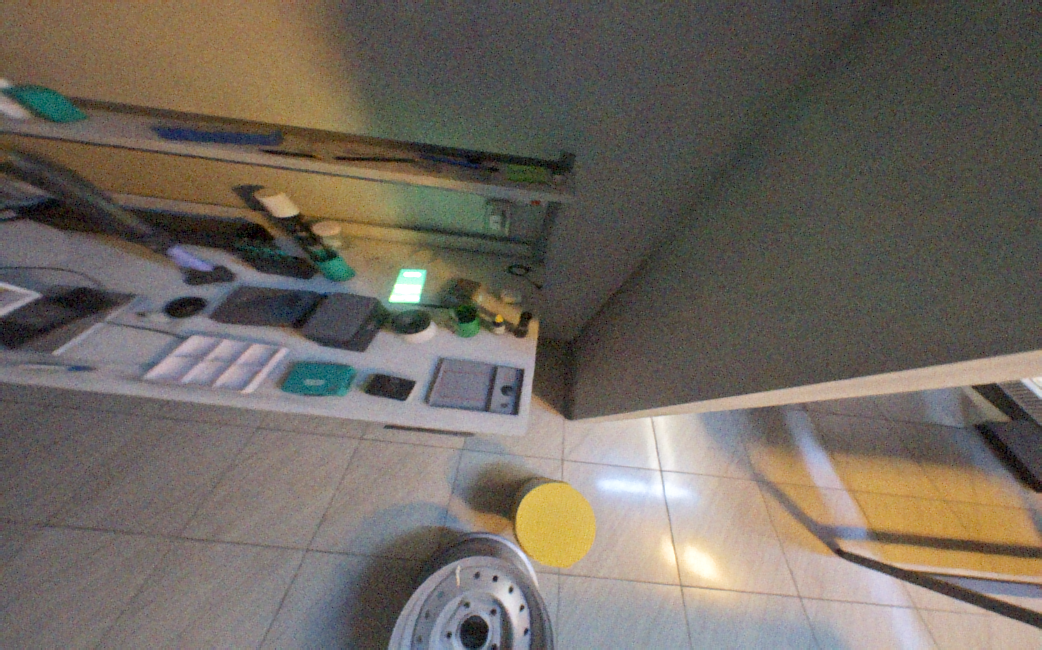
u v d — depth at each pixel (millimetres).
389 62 456
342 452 1111
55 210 716
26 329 544
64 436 1057
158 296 644
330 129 572
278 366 563
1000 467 1331
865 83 342
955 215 247
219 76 501
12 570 830
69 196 439
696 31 388
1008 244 217
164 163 697
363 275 749
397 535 964
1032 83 222
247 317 598
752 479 1191
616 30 395
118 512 935
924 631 934
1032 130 217
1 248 690
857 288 307
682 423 1322
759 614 923
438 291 737
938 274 250
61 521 908
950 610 975
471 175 494
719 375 474
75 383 506
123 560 865
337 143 526
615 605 904
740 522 1086
